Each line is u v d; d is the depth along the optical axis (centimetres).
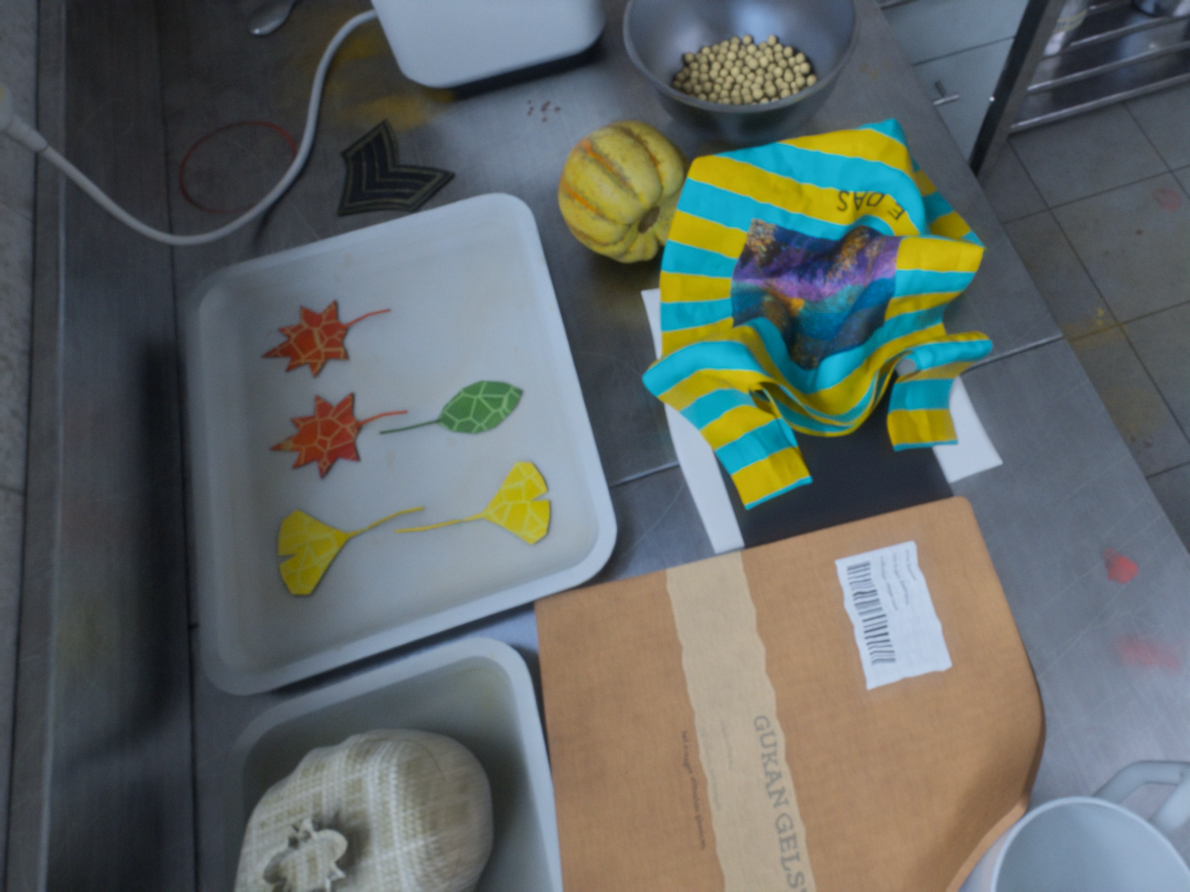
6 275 42.2
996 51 119.3
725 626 43.3
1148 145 164.2
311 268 52.8
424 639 44.1
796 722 41.4
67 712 35.3
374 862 31.9
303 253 52.3
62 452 39.6
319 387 50.1
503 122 59.2
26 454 39.6
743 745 41.1
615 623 43.6
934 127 58.4
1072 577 45.0
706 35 58.9
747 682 42.1
